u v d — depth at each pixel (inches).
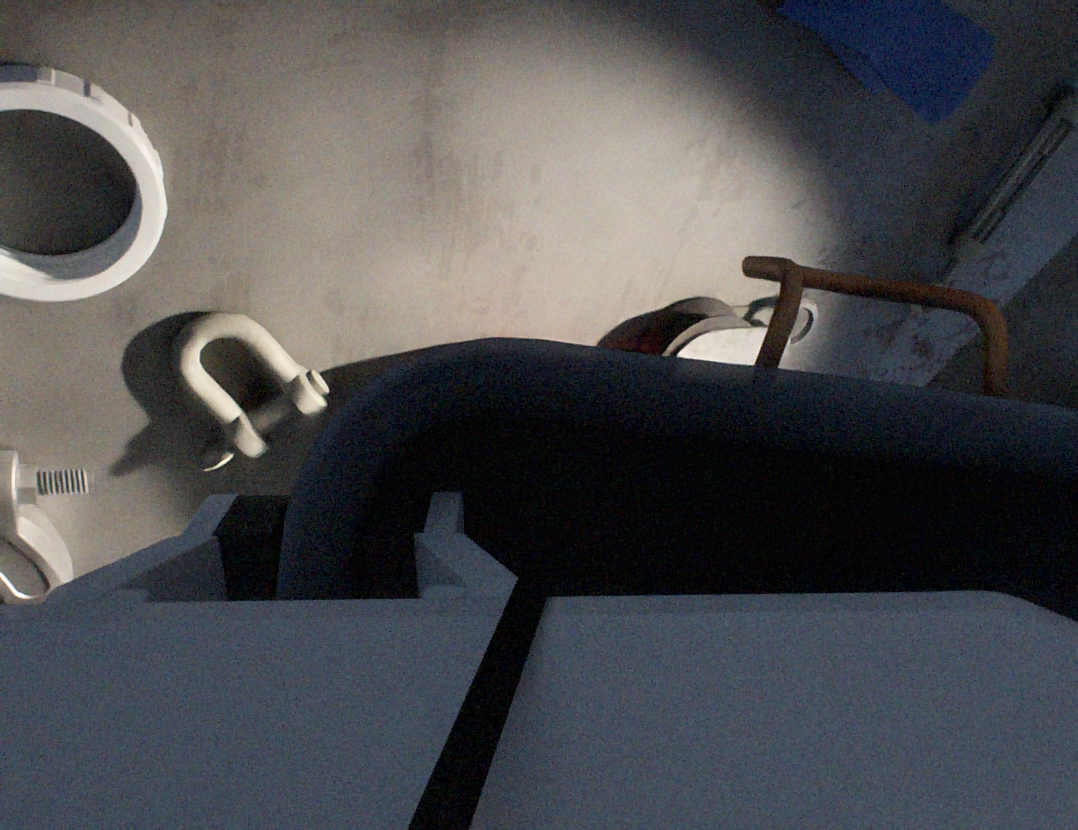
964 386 84.71
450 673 3.75
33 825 3.05
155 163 13.66
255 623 4.08
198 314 16.27
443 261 17.54
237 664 3.82
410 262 17.28
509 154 16.76
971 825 3.01
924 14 16.23
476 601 4.29
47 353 15.64
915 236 22.10
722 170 18.79
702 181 18.76
